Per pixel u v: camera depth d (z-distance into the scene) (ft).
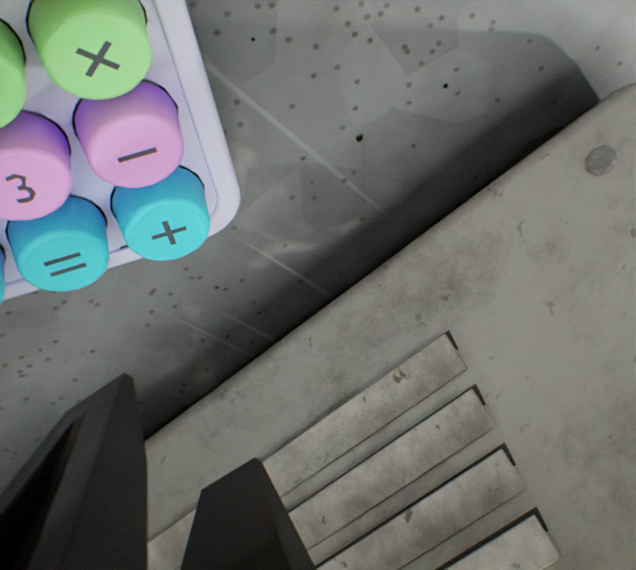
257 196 0.691
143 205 0.568
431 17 0.623
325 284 0.799
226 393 0.758
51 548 0.278
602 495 0.568
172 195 0.572
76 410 0.377
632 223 0.620
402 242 0.793
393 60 0.639
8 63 0.463
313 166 0.688
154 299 0.736
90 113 0.520
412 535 0.616
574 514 0.573
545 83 0.709
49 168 0.519
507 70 0.684
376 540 0.624
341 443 0.674
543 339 0.625
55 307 0.704
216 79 0.599
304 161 0.681
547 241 0.650
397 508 0.639
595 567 0.555
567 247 0.640
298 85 0.626
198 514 0.431
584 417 0.591
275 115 0.639
